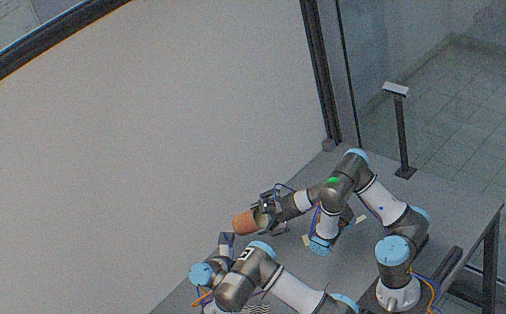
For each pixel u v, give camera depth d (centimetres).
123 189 143.4
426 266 176.9
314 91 201.7
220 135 168.8
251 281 130.0
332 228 155.6
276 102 186.1
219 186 175.8
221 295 125.2
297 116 198.2
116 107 133.3
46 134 118.4
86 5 113.6
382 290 160.1
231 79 164.9
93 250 140.5
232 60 162.6
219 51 157.0
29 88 110.9
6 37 161.1
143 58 135.4
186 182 162.9
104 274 146.0
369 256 180.3
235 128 173.5
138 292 159.2
